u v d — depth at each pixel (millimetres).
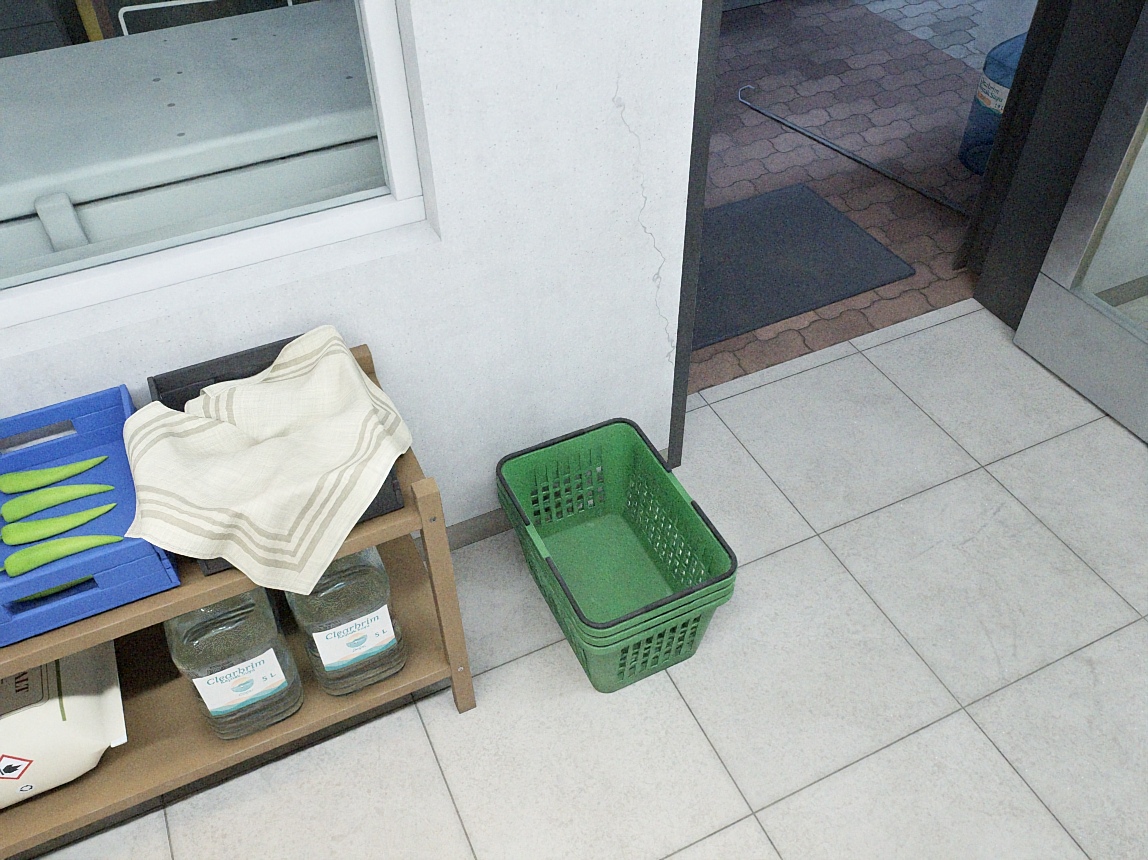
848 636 1870
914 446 2232
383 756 1707
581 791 1657
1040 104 2230
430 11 1286
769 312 2587
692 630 1745
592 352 1834
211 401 1429
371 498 1300
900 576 1970
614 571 1918
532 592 1954
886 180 3072
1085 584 1949
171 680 1640
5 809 1484
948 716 1747
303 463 1331
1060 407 2318
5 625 1195
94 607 1240
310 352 1500
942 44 3795
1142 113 1956
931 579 1963
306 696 1615
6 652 1219
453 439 1822
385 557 1822
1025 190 2347
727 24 3962
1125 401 2224
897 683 1796
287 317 1492
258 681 1485
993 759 1687
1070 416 2295
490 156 1466
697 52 1508
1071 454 2207
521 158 1492
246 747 1551
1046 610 1906
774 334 2530
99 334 1375
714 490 2144
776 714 1754
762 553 2017
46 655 1232
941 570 1979
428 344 1648
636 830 1608
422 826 1617
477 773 1682
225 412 1419
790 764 1686
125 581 1235
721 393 2370
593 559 1940
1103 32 2030
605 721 1749
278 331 1501
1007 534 2044
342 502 1299
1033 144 2283
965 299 2625
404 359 1646
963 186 3040
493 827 1614
